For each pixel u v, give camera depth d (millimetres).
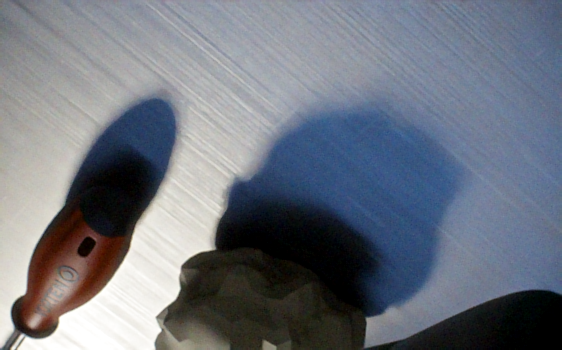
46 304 348
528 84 278
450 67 281
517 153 292
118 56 308
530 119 284
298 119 305
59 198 351
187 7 291
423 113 292
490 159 296
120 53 307
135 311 376
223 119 312
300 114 304
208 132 317
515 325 51
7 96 329
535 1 263
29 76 322
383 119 297
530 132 287
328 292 329
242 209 332
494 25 270
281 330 310
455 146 296
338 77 292
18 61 320
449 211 311
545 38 268
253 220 334
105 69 312
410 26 277
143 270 362
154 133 323
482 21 270
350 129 302
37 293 347
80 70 315
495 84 280
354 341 321
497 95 282
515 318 52
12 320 367
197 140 320
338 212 322
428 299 335
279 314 313
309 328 316
